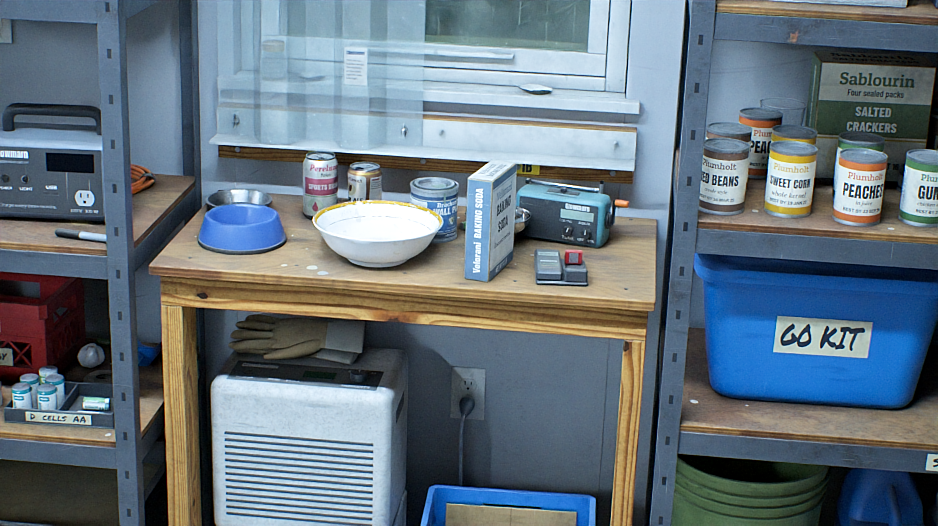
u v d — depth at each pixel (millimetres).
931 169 2533
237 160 3147
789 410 2743
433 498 3143
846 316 2678
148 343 3235
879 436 2655
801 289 2646
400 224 2880
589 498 3137
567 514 3150
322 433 2926
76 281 3123
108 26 2555
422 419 3287
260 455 2954
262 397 2915
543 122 3037
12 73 3140
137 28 3081
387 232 2878
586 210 2877
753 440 2669
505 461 3297
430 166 3070
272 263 2768
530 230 2928
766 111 2818
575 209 2884
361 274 2731
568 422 3252
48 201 2787
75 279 3117
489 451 3293
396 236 2868
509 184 2742
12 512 3035
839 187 2562
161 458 3266
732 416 2712
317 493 2967
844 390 2741
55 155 2758
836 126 2778
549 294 2675
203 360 3227
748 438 2669
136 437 2806
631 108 2992
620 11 3010
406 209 2883
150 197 2970
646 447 3250
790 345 2712
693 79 2477
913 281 2624
